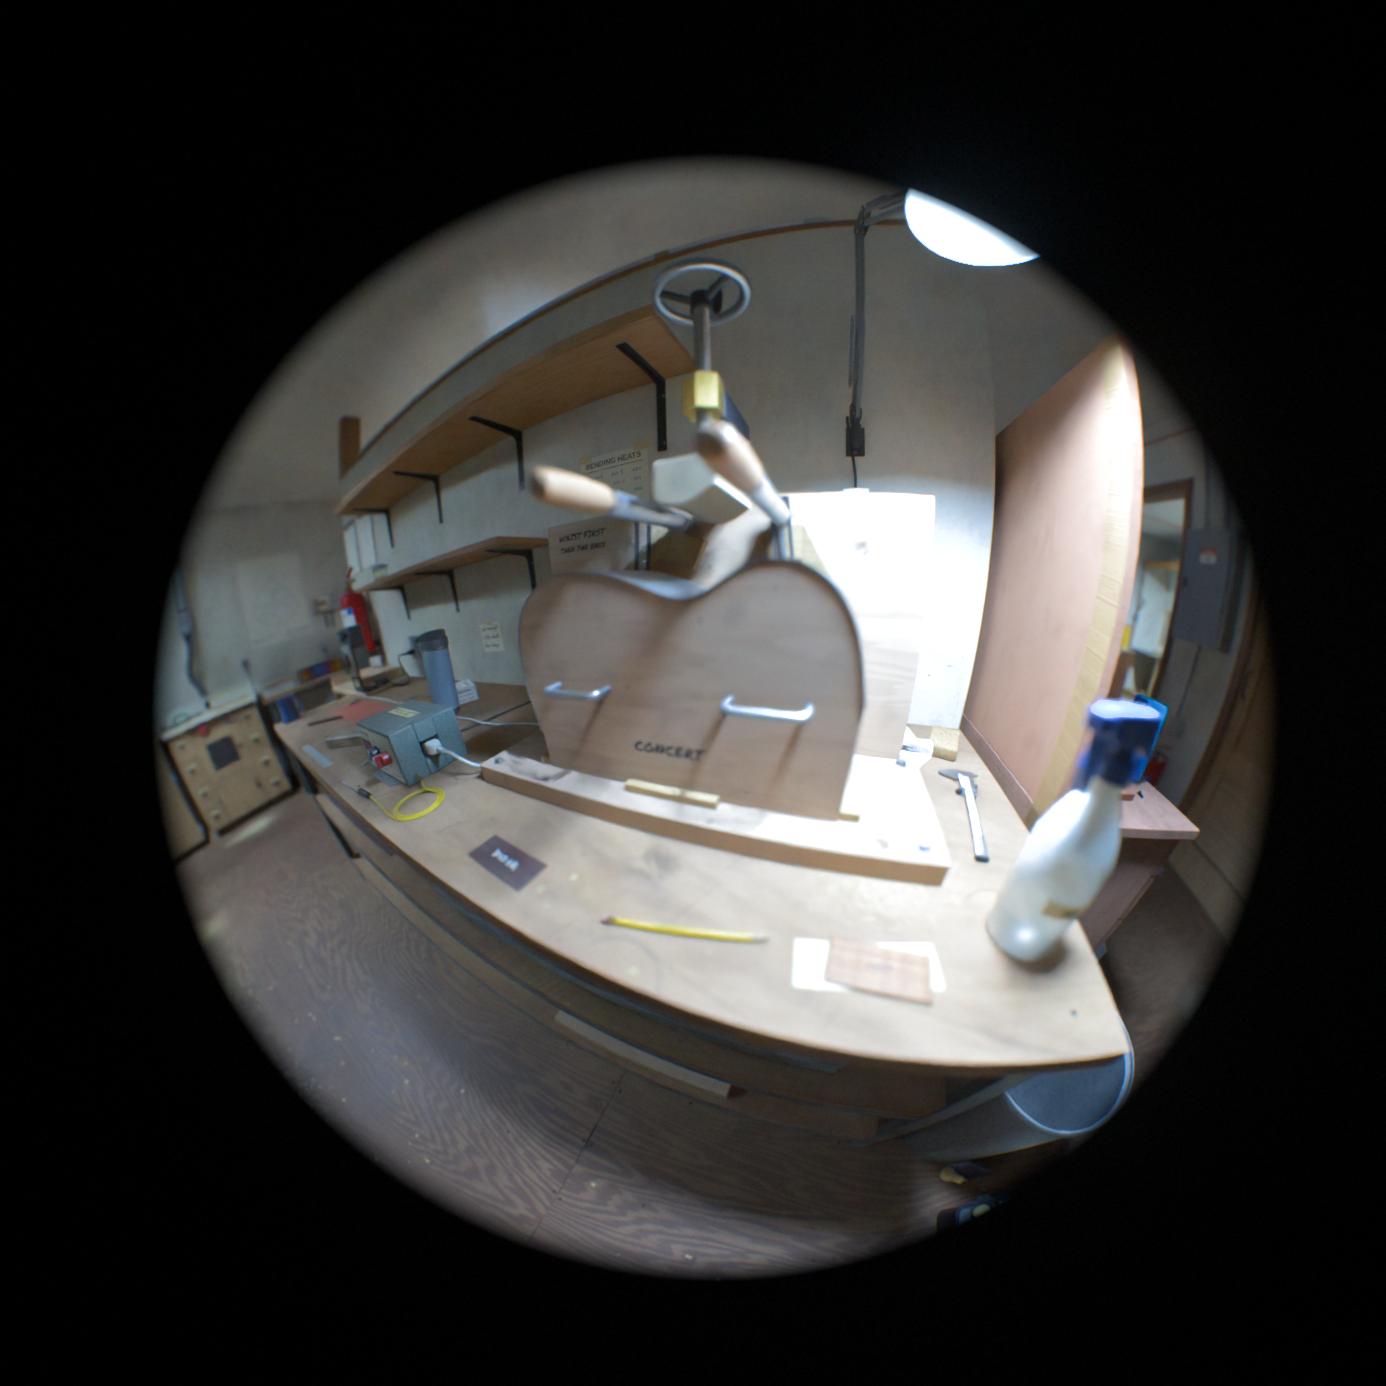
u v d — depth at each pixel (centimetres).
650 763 46.6
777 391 57.6
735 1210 36.9
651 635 39.0
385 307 51.0
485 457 85.4
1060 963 21.1
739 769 42.0
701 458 19.2
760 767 40.9
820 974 25.7
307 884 107.4
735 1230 32.2
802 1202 37.4
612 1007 49.7
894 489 58.9
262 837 126.4
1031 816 41.2
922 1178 36.7
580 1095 61.9
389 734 48.7
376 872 111.3
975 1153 30.3
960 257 15.1
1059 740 36.8
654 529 52.5
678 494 31.5
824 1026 21.5
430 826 43.5
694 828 41.5
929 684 71.6
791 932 30.3
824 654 33.4
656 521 40.6
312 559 192.8
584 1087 64.2
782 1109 53.0
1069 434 28.0
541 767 54.1
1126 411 16.6
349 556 133.9
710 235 58.0
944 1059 17.1
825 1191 39.2
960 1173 34.7
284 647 183.8
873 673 50.0
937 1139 37.8
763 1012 23.1
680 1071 60.2
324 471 145.0
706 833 41.2
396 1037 63.2
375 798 48.8
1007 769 50.9
